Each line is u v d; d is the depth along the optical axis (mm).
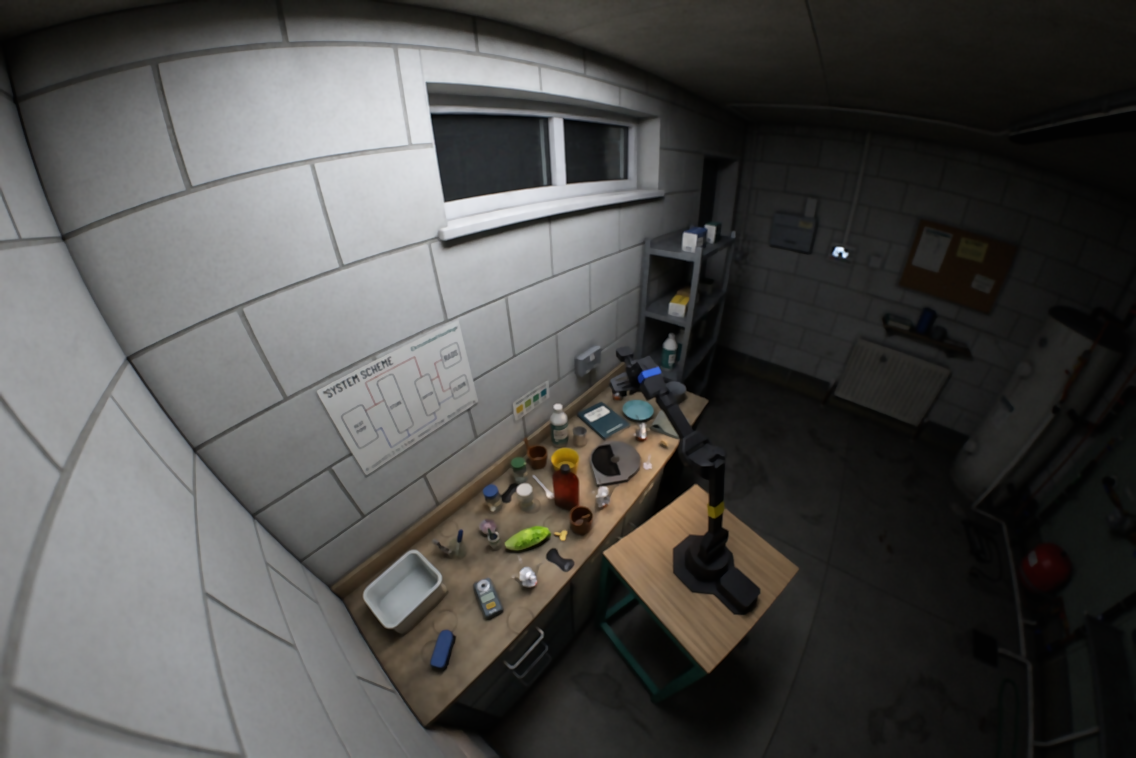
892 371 2201
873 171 1769
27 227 177
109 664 116
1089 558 702
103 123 246
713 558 911
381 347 788
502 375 1158
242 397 571
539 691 1301
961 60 423
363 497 882
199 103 341
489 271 958
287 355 621
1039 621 831
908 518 1725
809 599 1482
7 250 142
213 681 209
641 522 1465
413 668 743
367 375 780
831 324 2494
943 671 960
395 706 599
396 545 1008
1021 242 1231
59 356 209
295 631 465
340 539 860
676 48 846
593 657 1419
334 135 530
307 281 606
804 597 1497
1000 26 239
